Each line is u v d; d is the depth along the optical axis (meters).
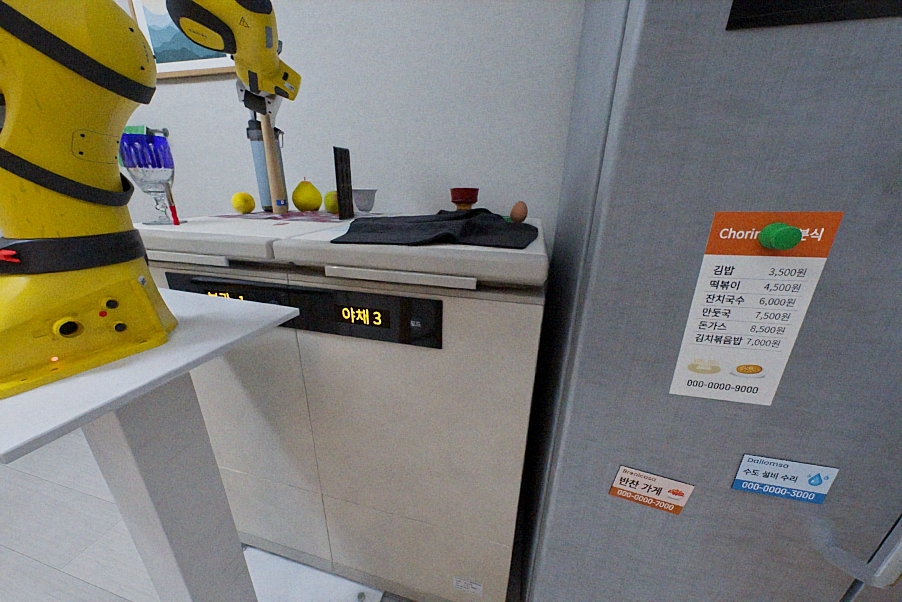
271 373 0.704
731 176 0.310
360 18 1.008
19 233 0.353
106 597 0.875
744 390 0.371
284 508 0.862
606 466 0.451
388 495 0.738
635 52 0.299
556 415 0.543
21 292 0.346
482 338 0.546
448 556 0.754
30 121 0.325
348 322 0.601
